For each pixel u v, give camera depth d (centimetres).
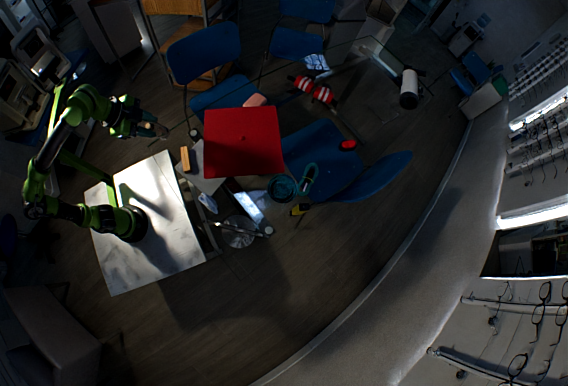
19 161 67.1
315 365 92.8
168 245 75.8
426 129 192.3
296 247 137.4
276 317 121.7
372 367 66.5
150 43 168.2
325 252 139.5
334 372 78.4
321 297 130.1
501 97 156.5
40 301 51.5
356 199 65.9
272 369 109.0
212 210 63.1
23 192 20.6
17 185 63.9
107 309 98.6
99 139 132.0
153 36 97.9
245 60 175.9
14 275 70.1
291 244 137.5
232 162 58.7
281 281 129.4
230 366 105.2
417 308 81.1
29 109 53.1
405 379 43.2
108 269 66.6
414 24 286.4
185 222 79.8
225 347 109.5
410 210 160.3
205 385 96.1
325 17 122.7
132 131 37.3
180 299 114.4
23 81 40.3
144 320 103.8
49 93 63.9
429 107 205.5
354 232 146.8
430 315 70.0
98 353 62.2
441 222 127.2
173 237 77.2
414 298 89.5
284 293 127.4
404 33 257.6
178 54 77.2
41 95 58.2
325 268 136.3
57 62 30.1
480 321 39.4
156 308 108.8
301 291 129.4
